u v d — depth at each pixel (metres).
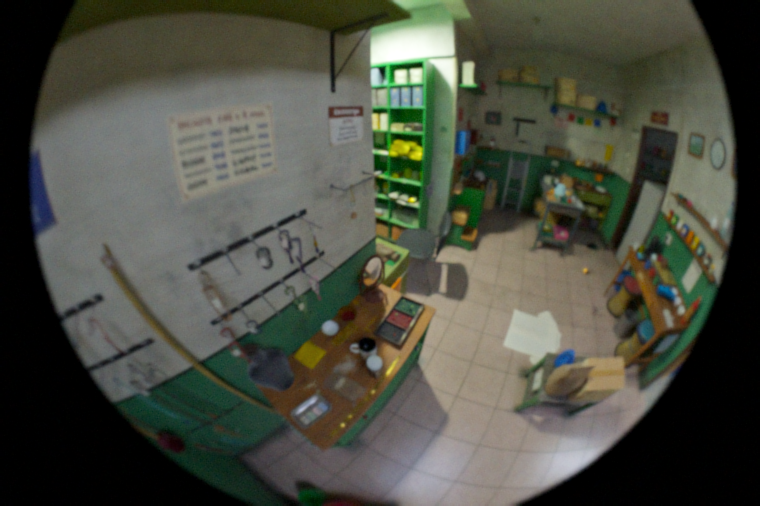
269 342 0.587
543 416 0.469
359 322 0.901
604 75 1.902
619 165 2.004
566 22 1.342
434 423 0.710
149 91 0.232
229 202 0.461
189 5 0.216
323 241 0.797
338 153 0.790
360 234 1.011
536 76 2.530
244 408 0.409
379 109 2.632
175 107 0.299
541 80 2.682
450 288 2.015
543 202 2.657
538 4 1.241
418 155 2.206
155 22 0.180
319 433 0.336
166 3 0.161
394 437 0.627
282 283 0.641
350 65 0.743
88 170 0.117
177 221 0.336
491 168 3.691
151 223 0.274
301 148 0.641
